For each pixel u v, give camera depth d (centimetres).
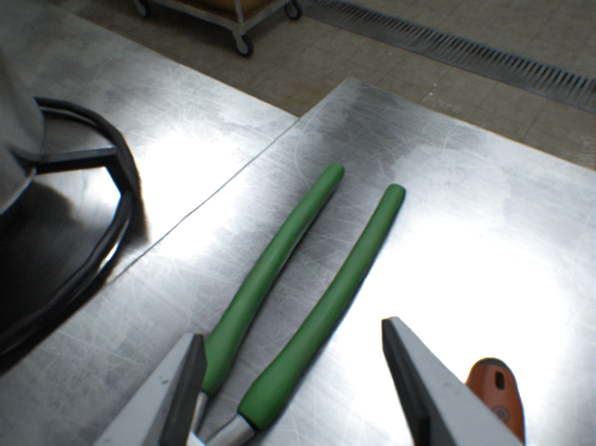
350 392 21.5
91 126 49.7
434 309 24.1
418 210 28.5
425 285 25.0
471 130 33.3
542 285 24.8
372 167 31.1
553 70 183.5
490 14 211.5
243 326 22.5
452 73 182.8
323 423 20.6
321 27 209.8
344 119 34.5
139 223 41.0
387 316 23.9
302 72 187.2
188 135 48.6
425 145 32.4
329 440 20.1
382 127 33.8
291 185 30.2
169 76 55.8
